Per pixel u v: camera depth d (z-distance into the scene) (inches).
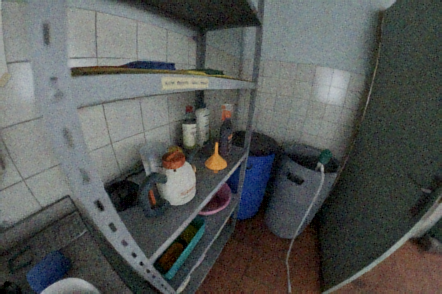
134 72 6.91
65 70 3.33
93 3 9.38
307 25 33.58
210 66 33.57
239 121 57.82
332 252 30.47
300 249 39.36
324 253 34.36
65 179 12.11
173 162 14.37
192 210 15.62
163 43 20.07
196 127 26.65
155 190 17.96
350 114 36.68
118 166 19.02
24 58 5.99
